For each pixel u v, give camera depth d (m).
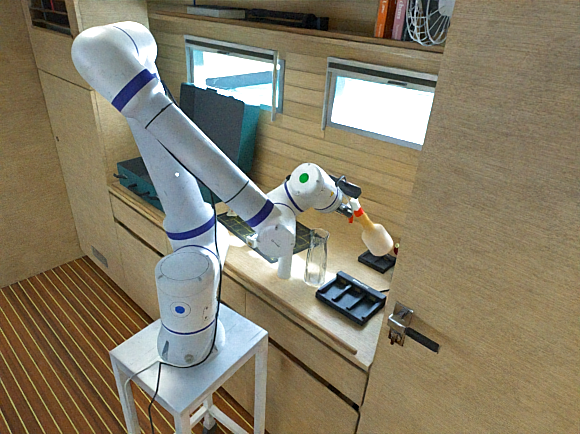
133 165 2.123
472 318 0.863
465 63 0.706
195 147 0.922
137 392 1.955
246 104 1.861
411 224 0.891
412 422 1.095
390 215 1.749
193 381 1.088
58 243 2.723
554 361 0.771
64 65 1.971
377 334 1.255
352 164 1.776
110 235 2.327
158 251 1.986
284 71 1.831
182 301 1.029
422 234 0.880
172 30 2.189
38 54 2.167
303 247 1.658
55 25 1.898
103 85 0.842
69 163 2.410
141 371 1.103
